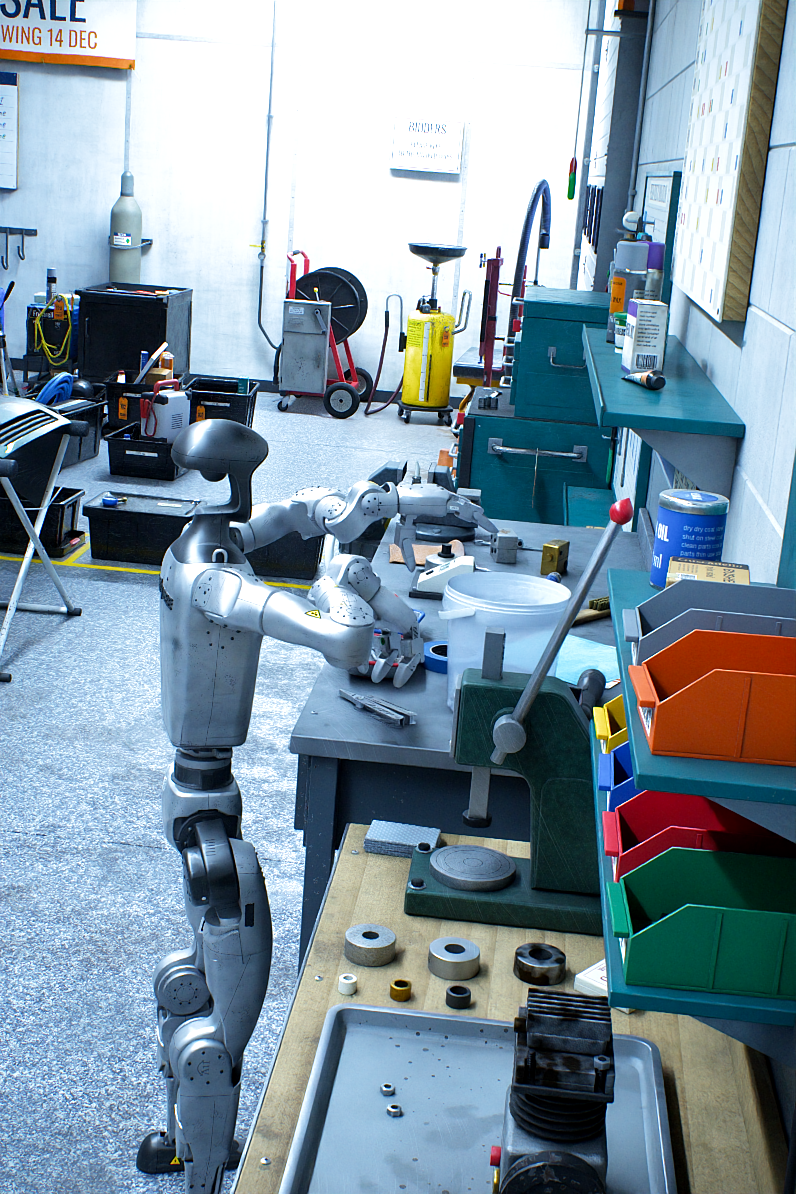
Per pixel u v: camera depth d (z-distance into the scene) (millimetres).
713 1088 1653
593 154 9999
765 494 1998
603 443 5028
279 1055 1651
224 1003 2403
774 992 1227
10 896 3685
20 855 3898
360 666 2337
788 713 1200
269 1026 3221
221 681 2316
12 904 3647
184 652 2290
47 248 11664
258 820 4212
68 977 3349
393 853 2148
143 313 10537
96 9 11142
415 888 1973
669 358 3003
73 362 10749
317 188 11378
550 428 5031
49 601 6049
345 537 2416
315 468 9045
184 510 6724
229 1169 2759
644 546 3508
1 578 6310
